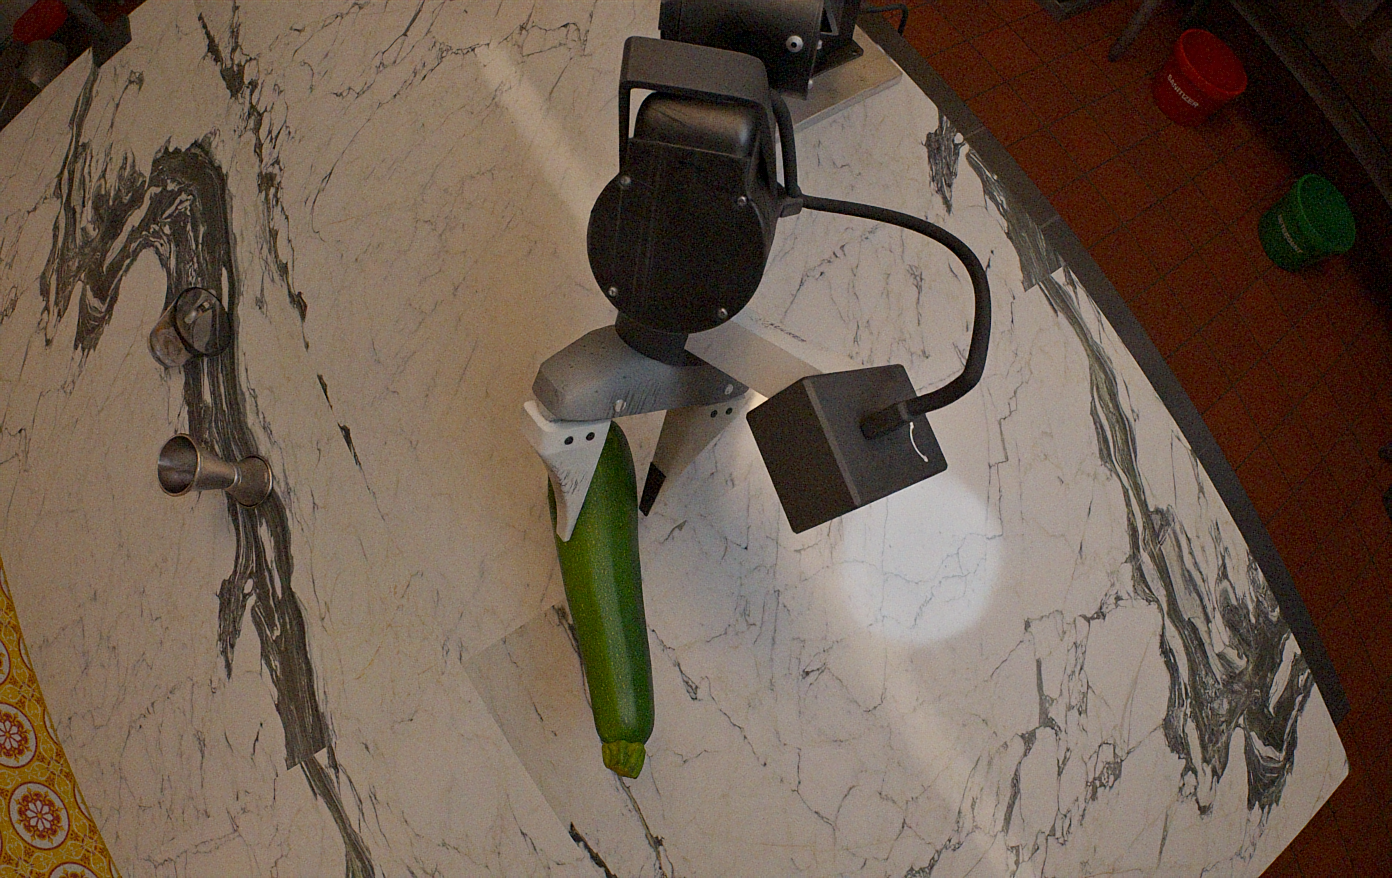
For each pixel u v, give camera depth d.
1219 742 0.438
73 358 0.500
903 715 0.448
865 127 0.538
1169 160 1.486
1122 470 0.482
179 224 0.526
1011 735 0.444
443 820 0.431
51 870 0.341
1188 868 0.418
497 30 0.561
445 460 0.482
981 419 0.489
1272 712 0.441
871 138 0.536
